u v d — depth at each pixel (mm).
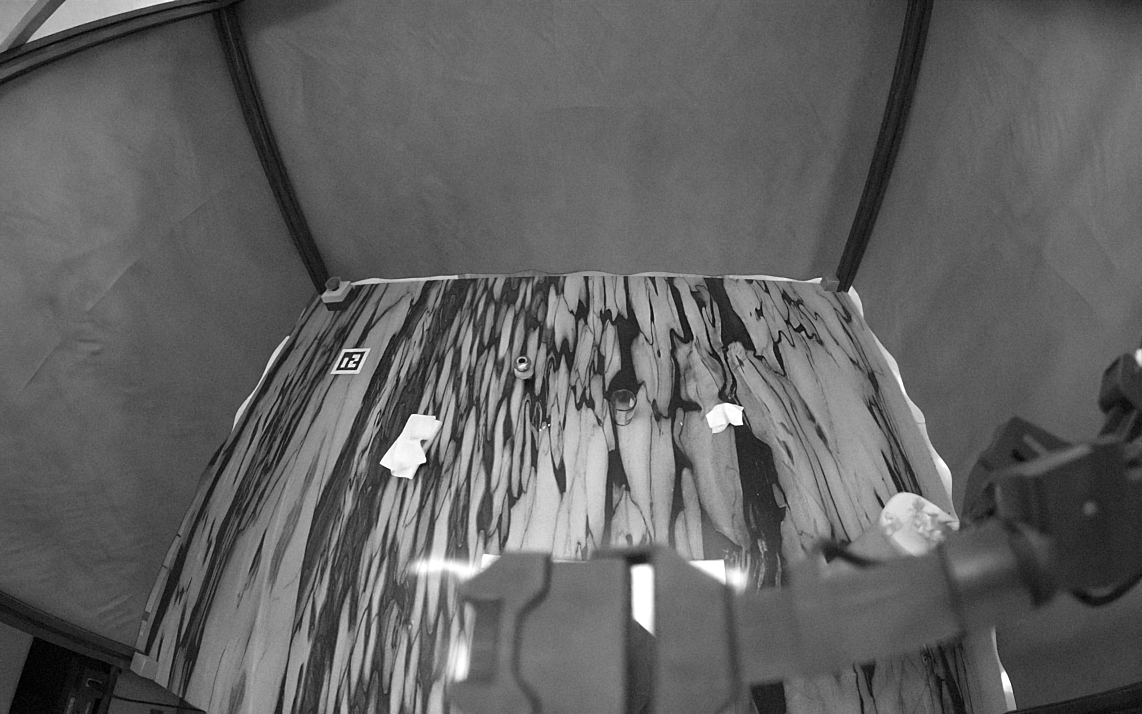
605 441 792
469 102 828
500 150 920
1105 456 103
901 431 763
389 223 1057
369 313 1088
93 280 446
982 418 597
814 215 976
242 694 442
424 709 472
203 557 600
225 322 808
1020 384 507
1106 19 204
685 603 169
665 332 989
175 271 643
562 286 1123
